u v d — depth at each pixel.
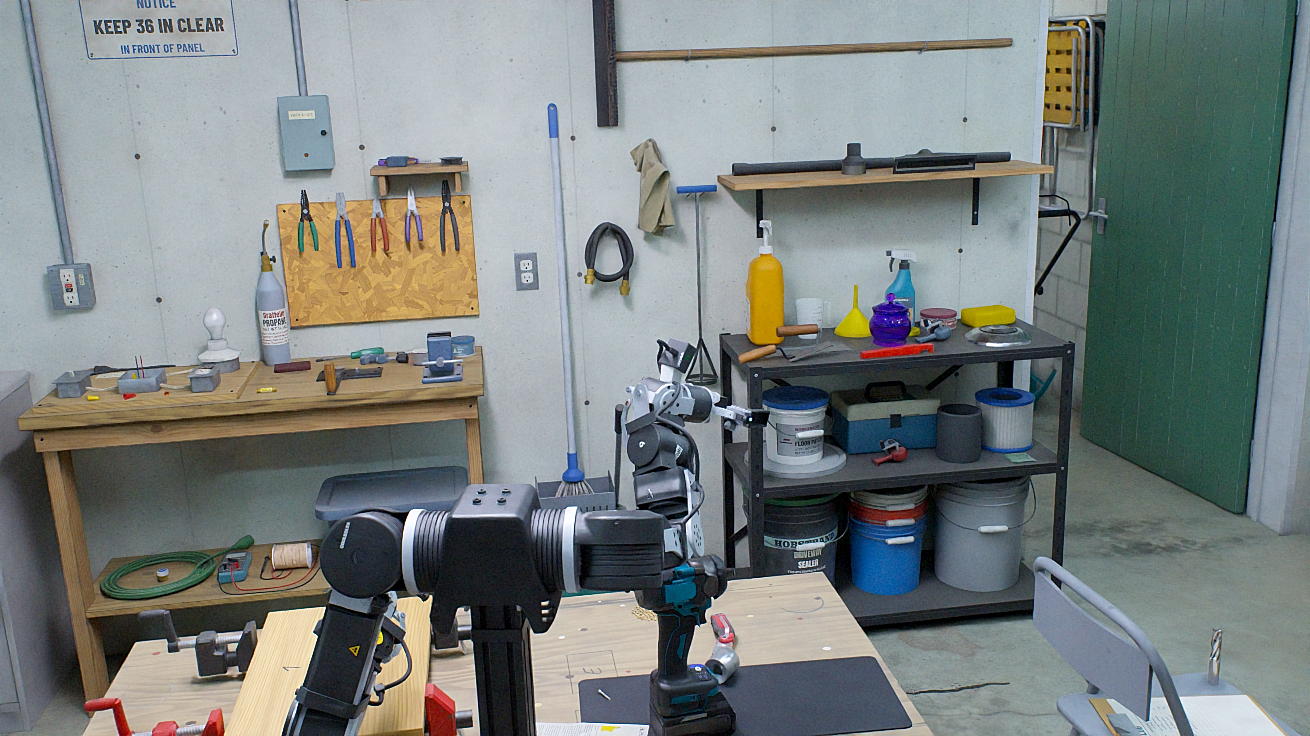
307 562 3.415
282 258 3.430
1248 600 3.739
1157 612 3.679
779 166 3.529
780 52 3.477
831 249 3.682
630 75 3.454
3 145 3.242
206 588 3.340
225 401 3.082
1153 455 4.807
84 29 3.200
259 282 3.371
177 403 3.077
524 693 1.449
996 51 3.607
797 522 3.500
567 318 3.525
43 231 3.312
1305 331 4.014
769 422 3.486
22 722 3.241
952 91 3.616
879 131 3.612
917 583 3.718
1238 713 2.310
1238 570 3.947
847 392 3.731
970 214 3.725
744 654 2.032
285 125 3.278
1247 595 3.772
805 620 2.144
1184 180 4.472
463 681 1.977
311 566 3.457
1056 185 5.717
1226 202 4.272
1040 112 3.677
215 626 3.676
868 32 3.531
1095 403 5.153
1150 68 4.599
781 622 2.140
